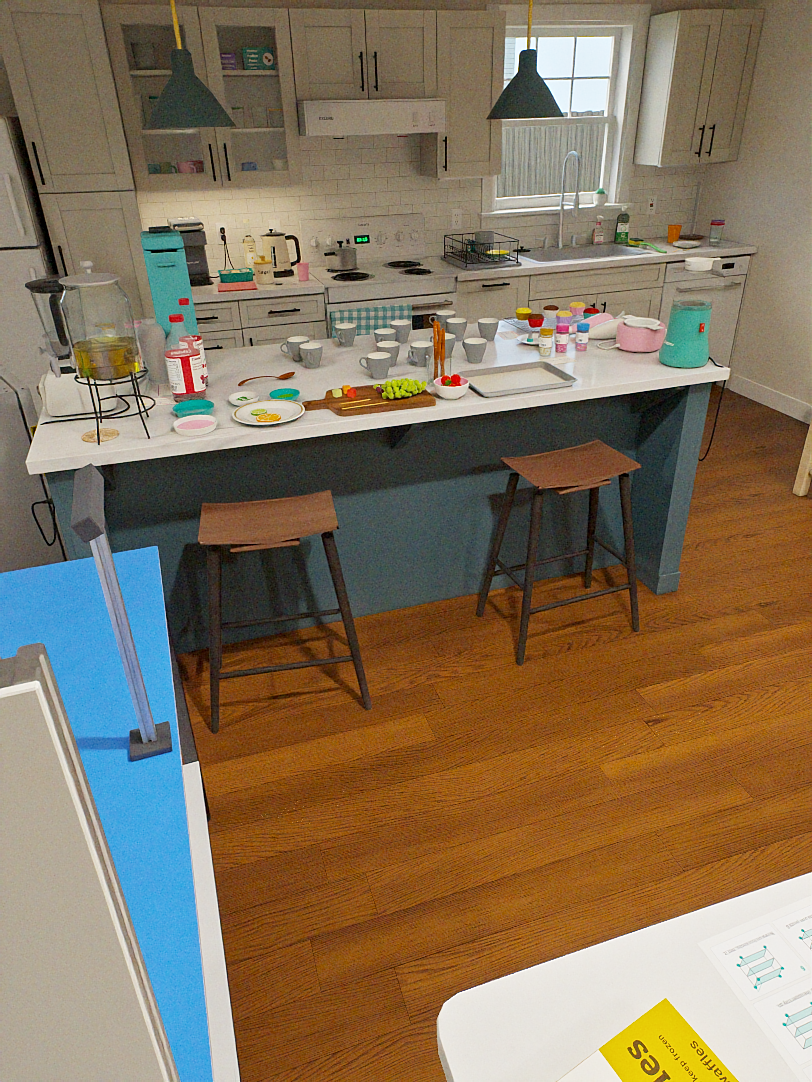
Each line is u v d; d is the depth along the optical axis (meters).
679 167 4.999
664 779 2.175
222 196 4.242
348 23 3.801
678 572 2.976
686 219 5.185
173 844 1.000
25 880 0.365
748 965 0.959
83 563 1.644
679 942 0.986
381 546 2.793
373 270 4.359
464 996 0.932
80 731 1.190
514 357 2.741
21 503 2.864
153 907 0.922
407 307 4.135
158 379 2.583
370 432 2.567
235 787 2.184
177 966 0.859
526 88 2.333
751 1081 0.850
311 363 2.654
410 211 4.592
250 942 1.777
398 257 4.617
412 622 2.873
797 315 4.528
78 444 2.086
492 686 2.541
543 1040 0.887
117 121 3.426
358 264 4.547
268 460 2.499
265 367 2.702
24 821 0.349
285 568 2.709
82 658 1.352
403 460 2.656
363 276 4.158
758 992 0.931
